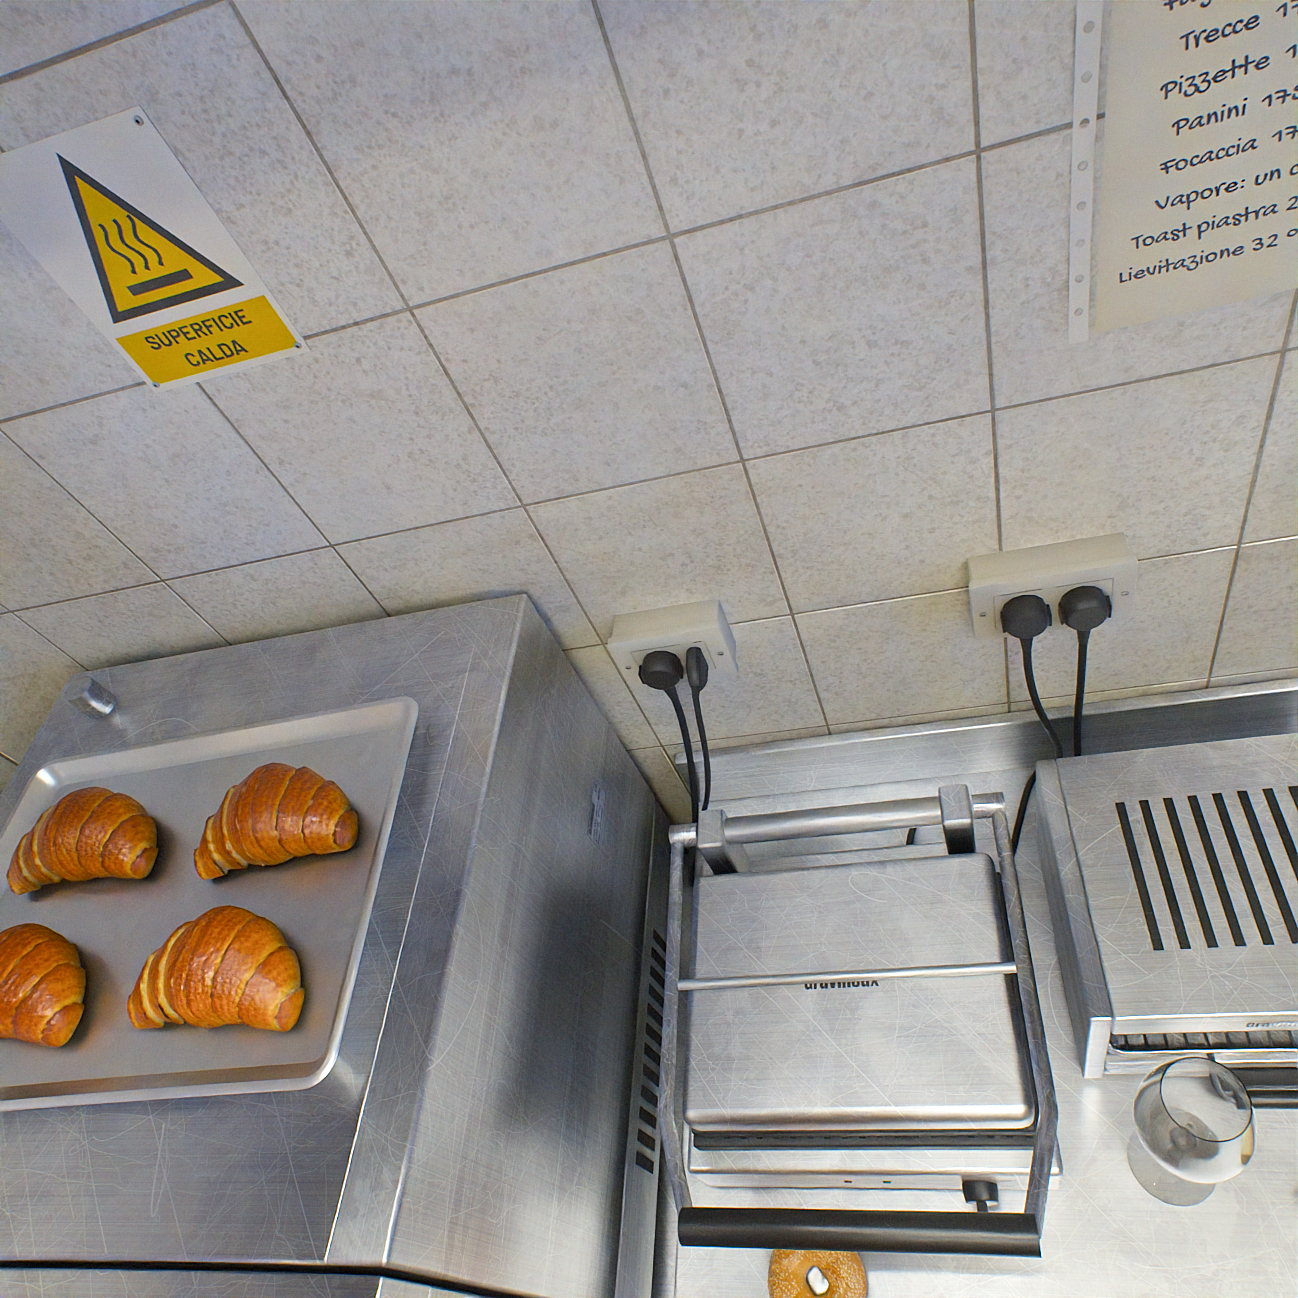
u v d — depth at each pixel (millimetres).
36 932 754
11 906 836
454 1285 647
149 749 889
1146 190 590
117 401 773
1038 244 624
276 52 559
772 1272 851
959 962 821
